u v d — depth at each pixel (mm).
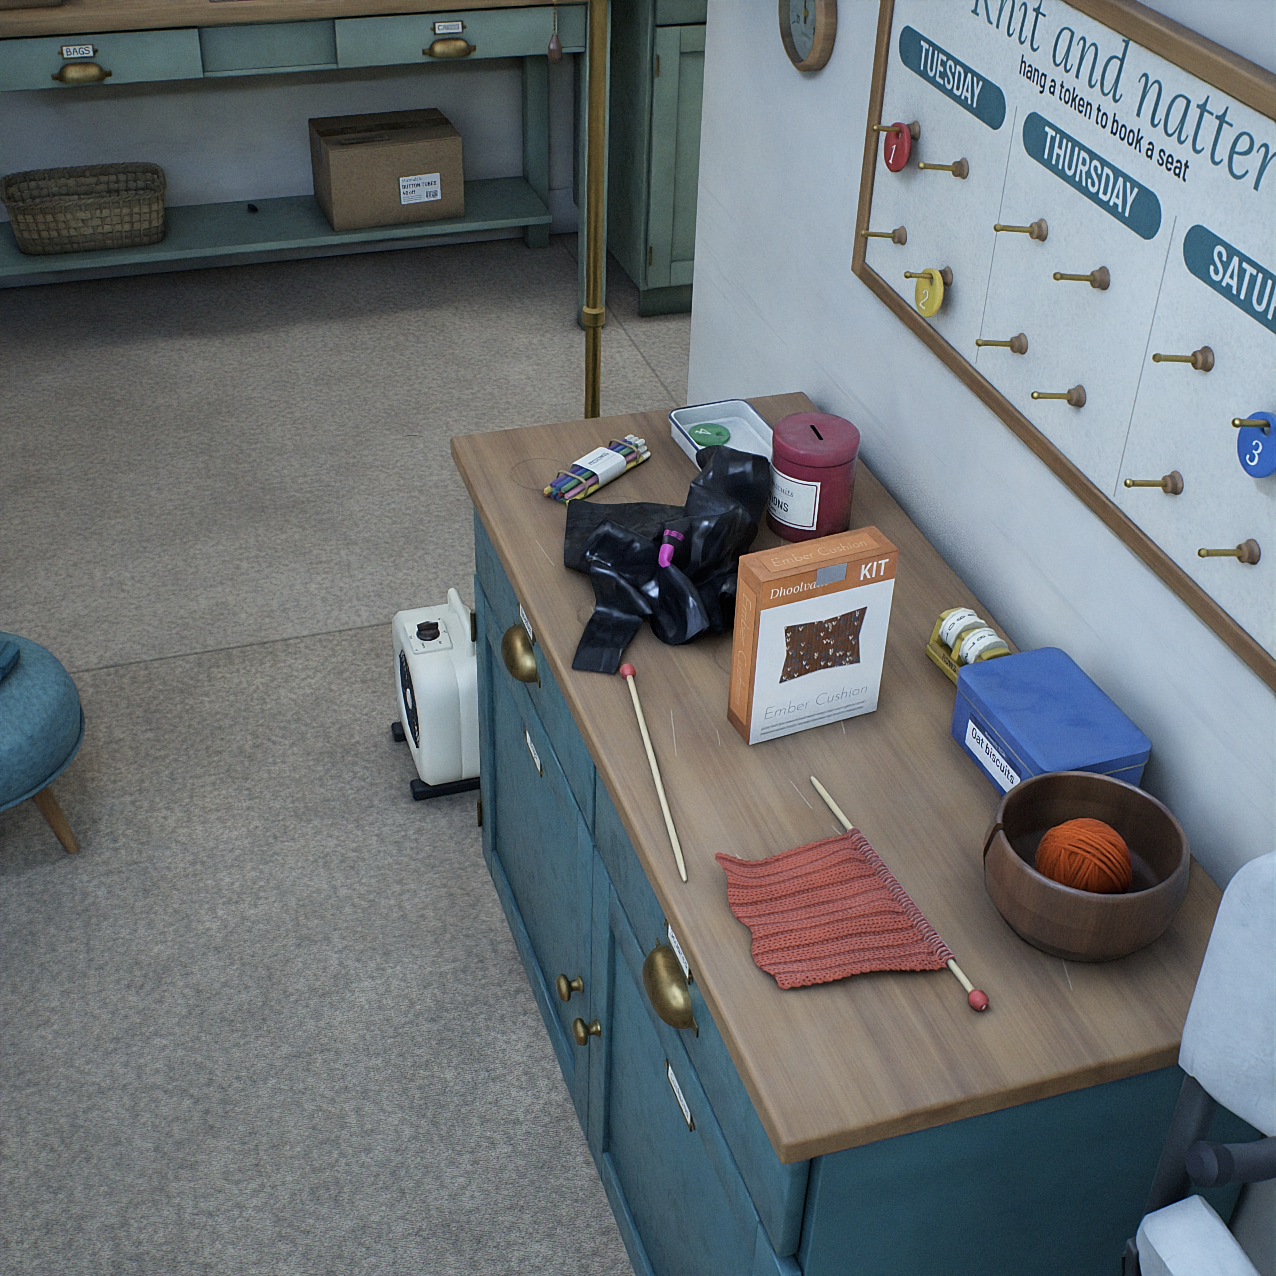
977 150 1678
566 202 4512
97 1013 2340
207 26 3439
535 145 4314
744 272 2386
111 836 2624
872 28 1894
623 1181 1937
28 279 4190
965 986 1366
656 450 2062
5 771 2366
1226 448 1374
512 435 2081
